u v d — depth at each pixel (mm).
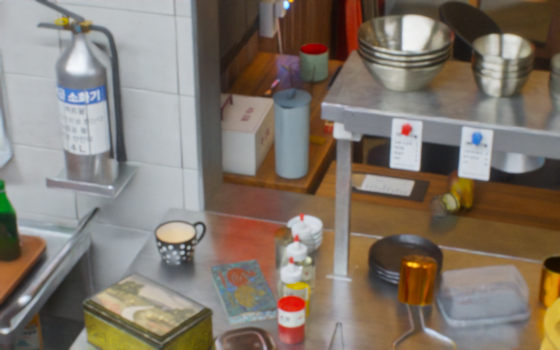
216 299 2709
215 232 2955
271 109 3398
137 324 2452
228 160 3299
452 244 2901
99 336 2534
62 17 2775
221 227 2975
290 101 3183
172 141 2969
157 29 2829
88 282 3162
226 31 3689
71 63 2784
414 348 2551
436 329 2609
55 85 2988
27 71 2992
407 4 6694
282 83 3815
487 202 3074
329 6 5000
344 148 2624
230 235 2942
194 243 2814
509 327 2614
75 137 2862
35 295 2714
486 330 2605
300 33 4586
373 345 2561
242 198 3094
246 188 3139
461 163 2405
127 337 2469
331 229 2963
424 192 3113
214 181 3093
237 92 3759
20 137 3097
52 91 2999
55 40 2925
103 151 2893
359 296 2717
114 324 2482
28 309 2806
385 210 3040
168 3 2788
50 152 3093
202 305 2519
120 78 2919
